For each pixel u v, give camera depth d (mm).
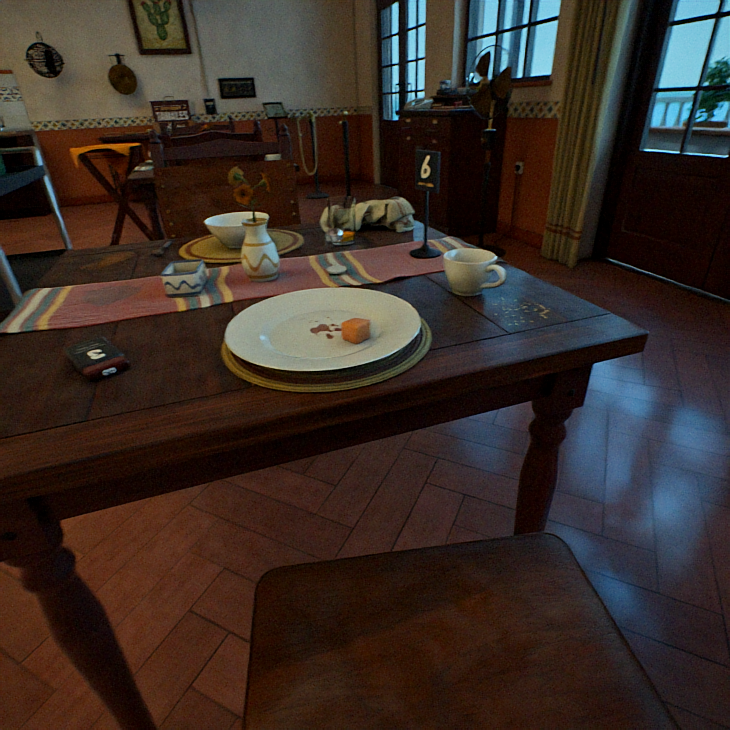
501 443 1585
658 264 2903
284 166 1549
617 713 490
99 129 5841
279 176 1559
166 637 1045
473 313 715
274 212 1599
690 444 1543
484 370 570
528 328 661
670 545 1204
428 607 601
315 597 617
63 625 593
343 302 729
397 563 660
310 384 544
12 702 941
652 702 500
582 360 620
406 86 5386
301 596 619
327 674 535
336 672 537
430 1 4369
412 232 1170
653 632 1013
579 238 3034
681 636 1003
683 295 2657
